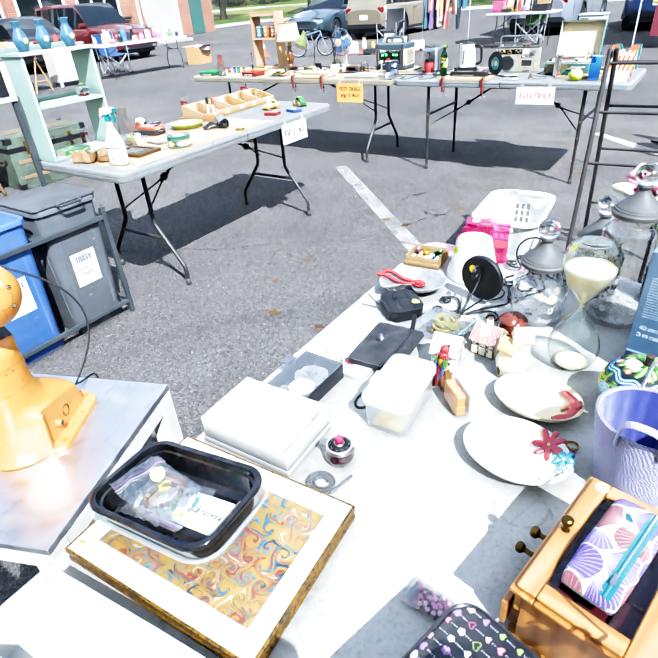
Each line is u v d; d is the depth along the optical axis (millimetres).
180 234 3820
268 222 3905
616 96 6955
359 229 3671
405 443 900
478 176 4490
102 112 2531
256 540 731
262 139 6228
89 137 7021
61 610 684
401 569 705
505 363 1007
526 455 850
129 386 1137
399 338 1129
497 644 519
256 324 2690
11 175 5068
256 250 3484
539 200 3281
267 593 664
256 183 4754
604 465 761
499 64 4252
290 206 4170
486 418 899
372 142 5745
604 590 531
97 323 2773
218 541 669
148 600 665
